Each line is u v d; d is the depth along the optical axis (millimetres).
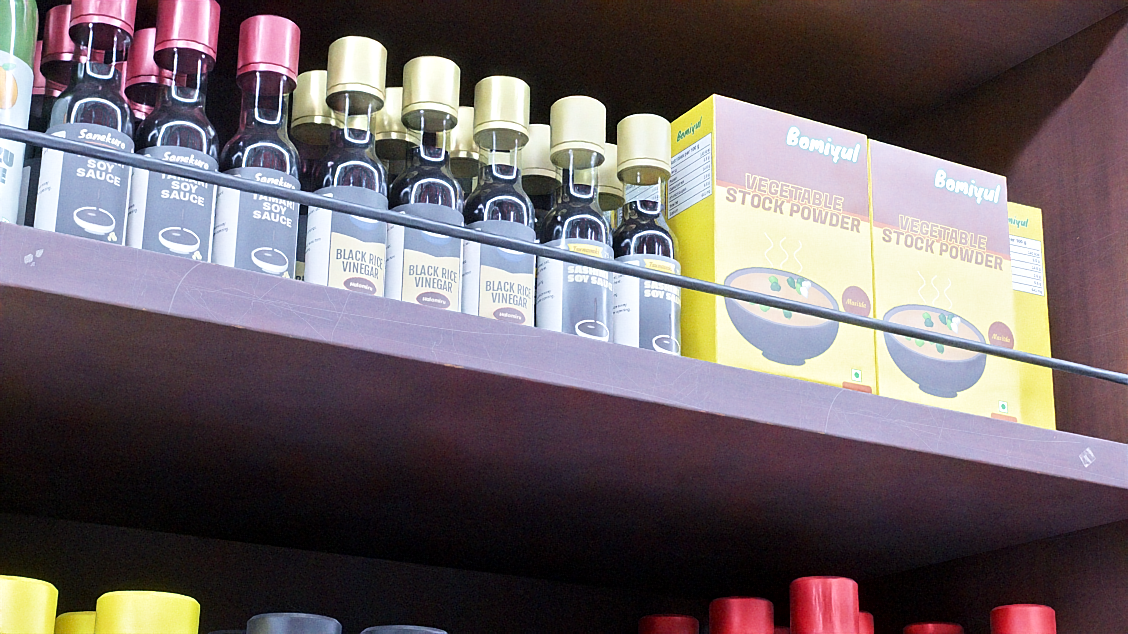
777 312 928
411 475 968
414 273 834
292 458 938
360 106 863
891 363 960
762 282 928
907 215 994
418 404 838
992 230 1024
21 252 699
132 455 937
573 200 896
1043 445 946
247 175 806
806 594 927
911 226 993
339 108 866
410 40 1165
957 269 1002
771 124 959
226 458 940
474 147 921
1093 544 1055
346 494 1012
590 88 1226
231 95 1219
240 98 1222
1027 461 938
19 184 763
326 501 1029
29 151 806
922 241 995
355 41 854
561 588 1248
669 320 896
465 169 932
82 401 844
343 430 884
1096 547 1053
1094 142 1111
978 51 1166
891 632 1192
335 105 863
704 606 1303
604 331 876
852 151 982
